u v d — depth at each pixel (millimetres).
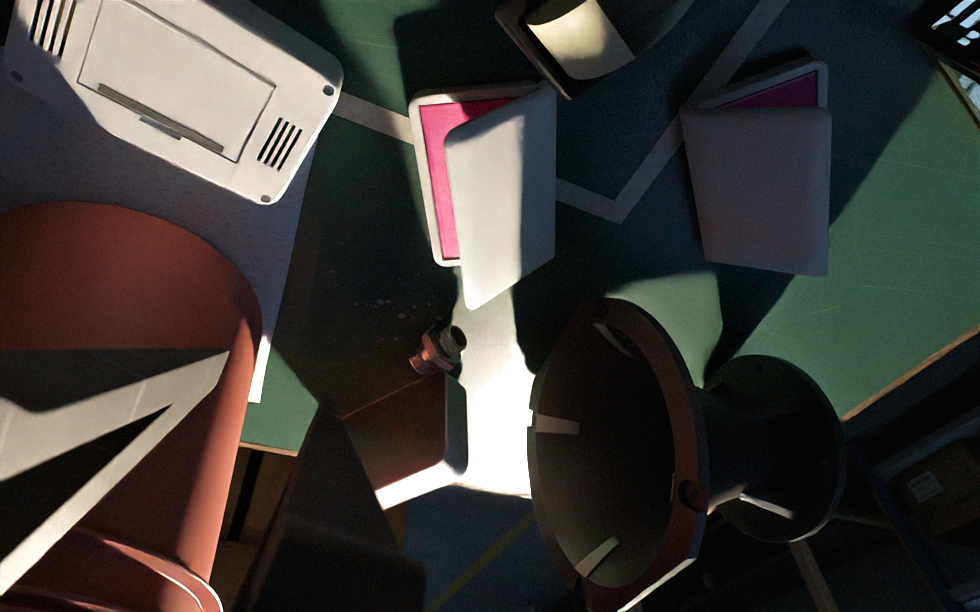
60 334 219
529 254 295
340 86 240
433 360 344
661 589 2475
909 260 354
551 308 360
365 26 238
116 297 243
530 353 389
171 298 262
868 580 2241
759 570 2270
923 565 1691
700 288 358
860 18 250
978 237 345
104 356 101
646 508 354
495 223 263
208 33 212
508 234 274
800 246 280
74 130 256
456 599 2775
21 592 160
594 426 387
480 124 230
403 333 366
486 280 281
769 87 259
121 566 190
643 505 357
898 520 1783
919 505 1793
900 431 1971
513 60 252
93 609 174
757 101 263
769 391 368
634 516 350
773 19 247
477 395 417
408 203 299
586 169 293
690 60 257
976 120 286
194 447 239
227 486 269
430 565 2470
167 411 116
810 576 1730
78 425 88
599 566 322
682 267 344
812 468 335
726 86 265
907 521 1777
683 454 258
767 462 338
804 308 377
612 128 278
